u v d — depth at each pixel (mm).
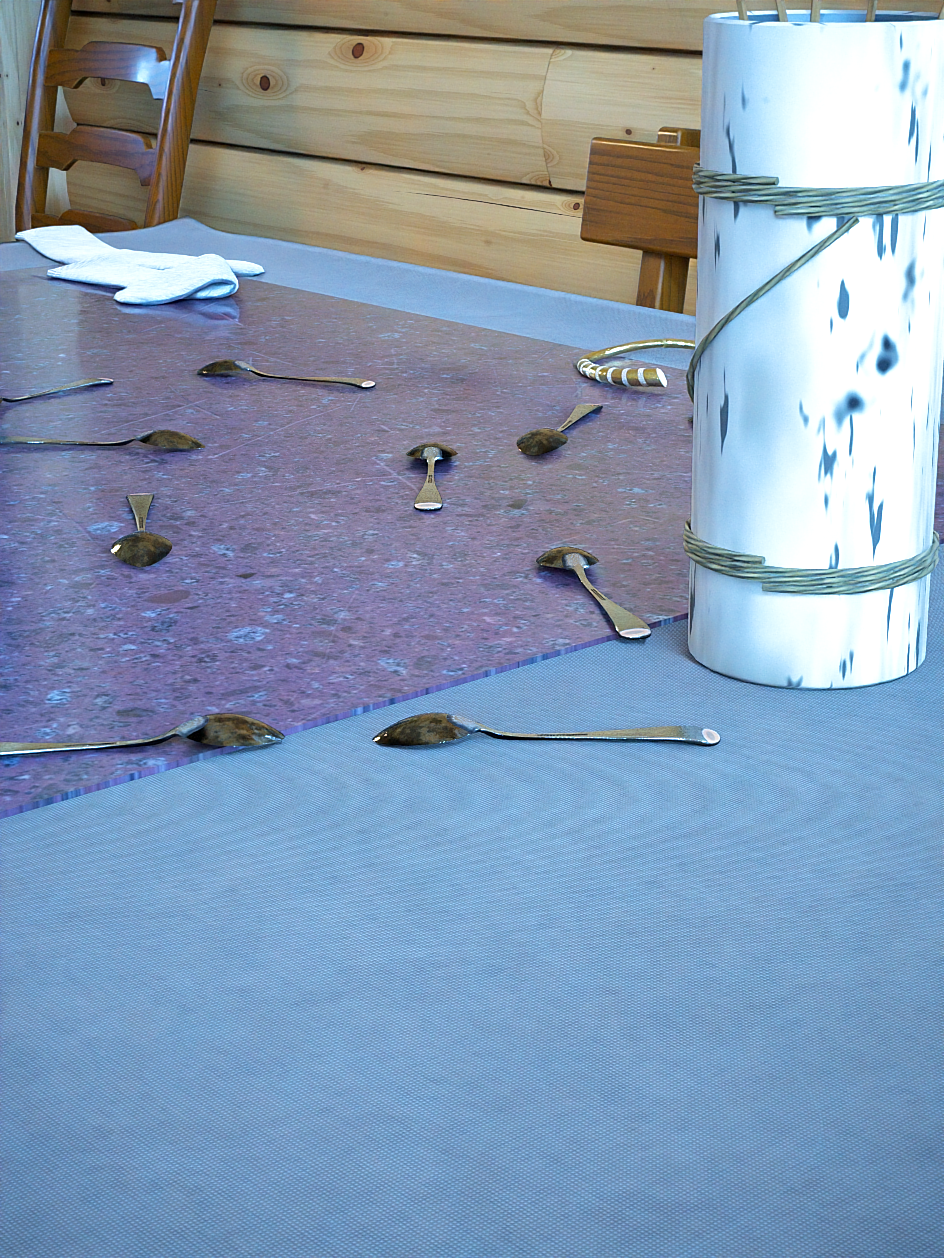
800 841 787
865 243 876
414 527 1169
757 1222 561
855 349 888
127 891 750
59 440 1347
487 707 918
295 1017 665
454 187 2978
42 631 1006
